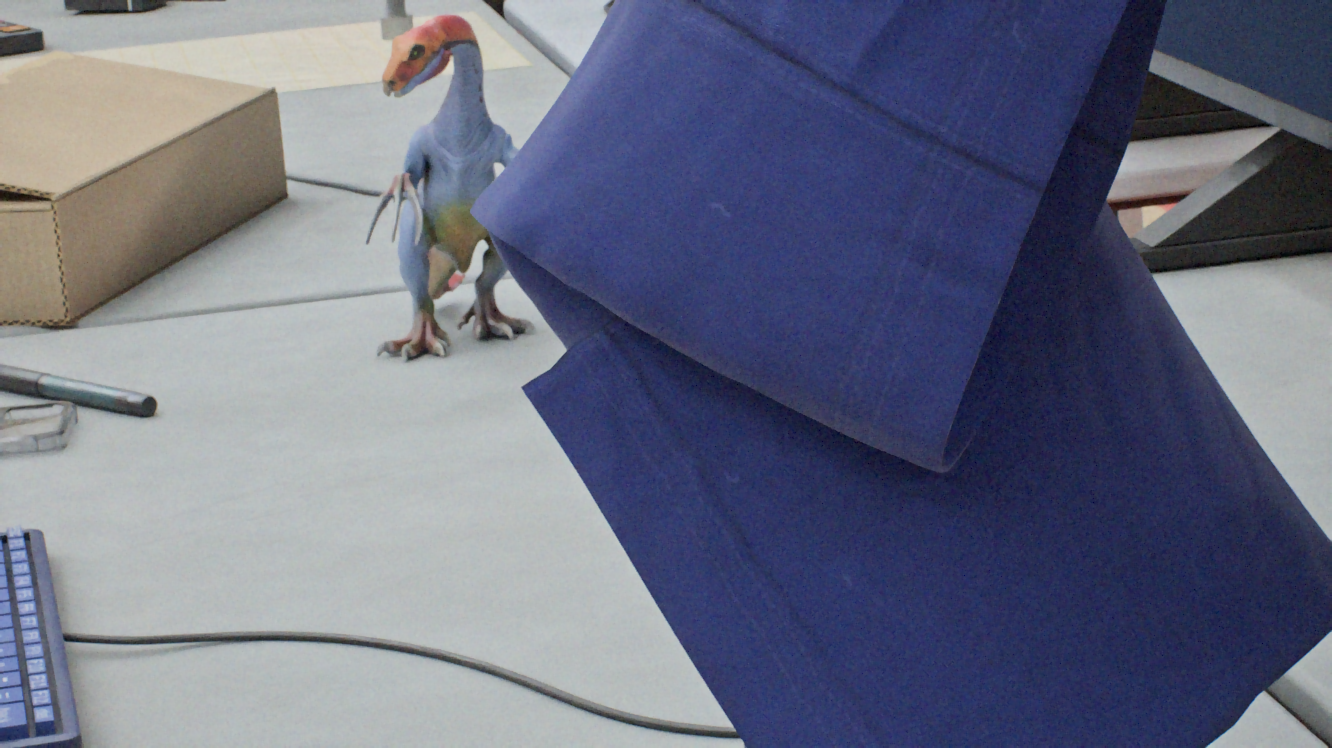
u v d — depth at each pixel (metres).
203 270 2.234
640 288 0.728
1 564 1.545
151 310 2.129
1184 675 0.742
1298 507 0.771
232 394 1.900
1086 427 0.742
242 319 2.083
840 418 0.719
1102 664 0.741
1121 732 0.742
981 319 0.702
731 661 0.751
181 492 1.710
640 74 0.732
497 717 1.350
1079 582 0.741
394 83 1.860
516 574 1.532
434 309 1.970
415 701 1.376
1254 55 1.936
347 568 1.562
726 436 0.746
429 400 1.852
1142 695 0.742
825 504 0.743
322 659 1.437
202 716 1.379
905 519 0.740
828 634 0.746
